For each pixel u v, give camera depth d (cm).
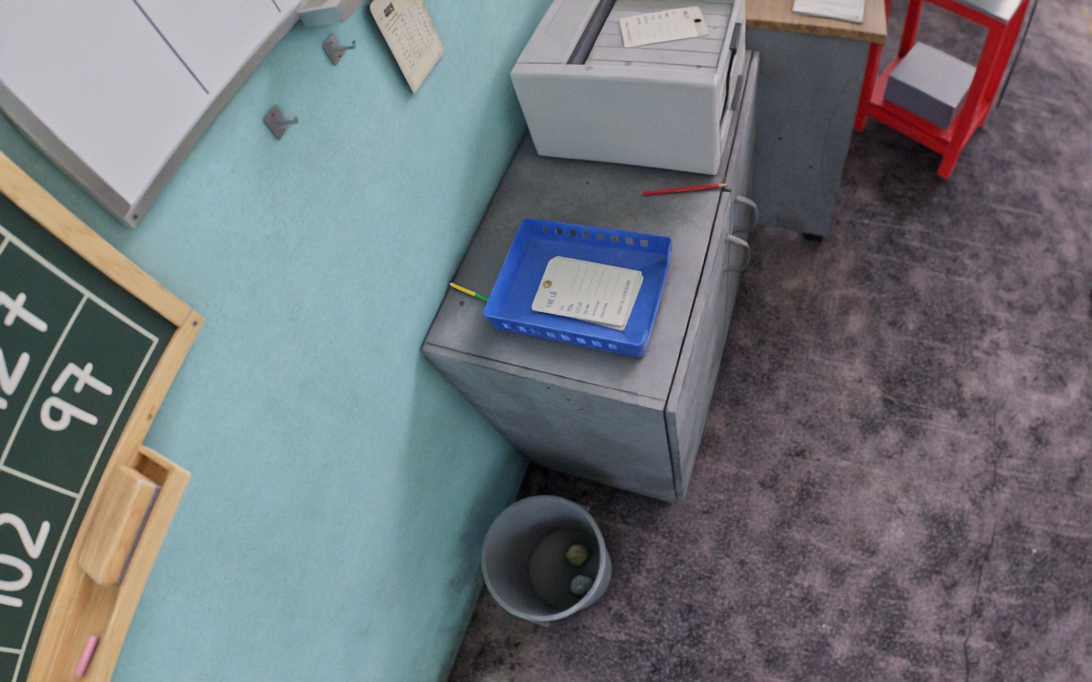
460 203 96.8
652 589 130.6
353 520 85.0
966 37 191.3
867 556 121.2
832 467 133.4
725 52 85.8
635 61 91.2
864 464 131.6
